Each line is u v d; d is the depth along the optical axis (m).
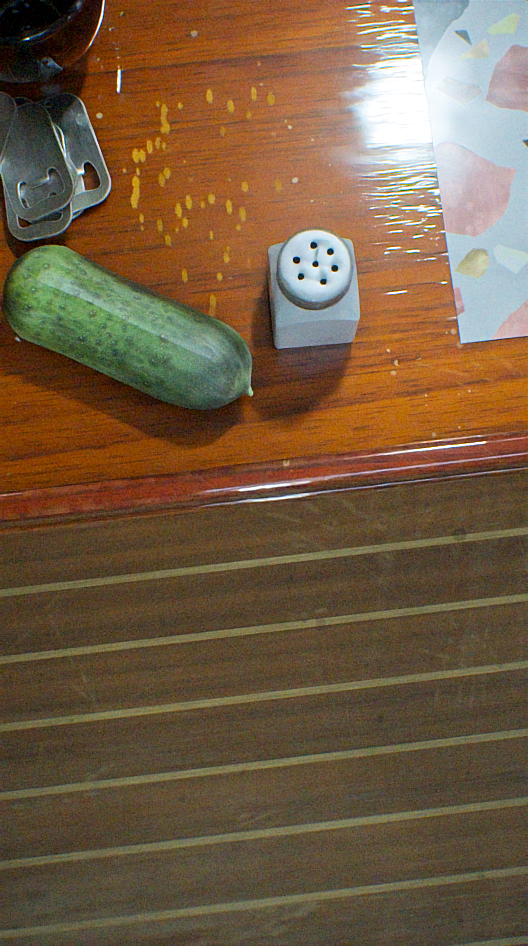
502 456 0.949
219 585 1.707
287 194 0.998
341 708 1.692
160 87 1.006
